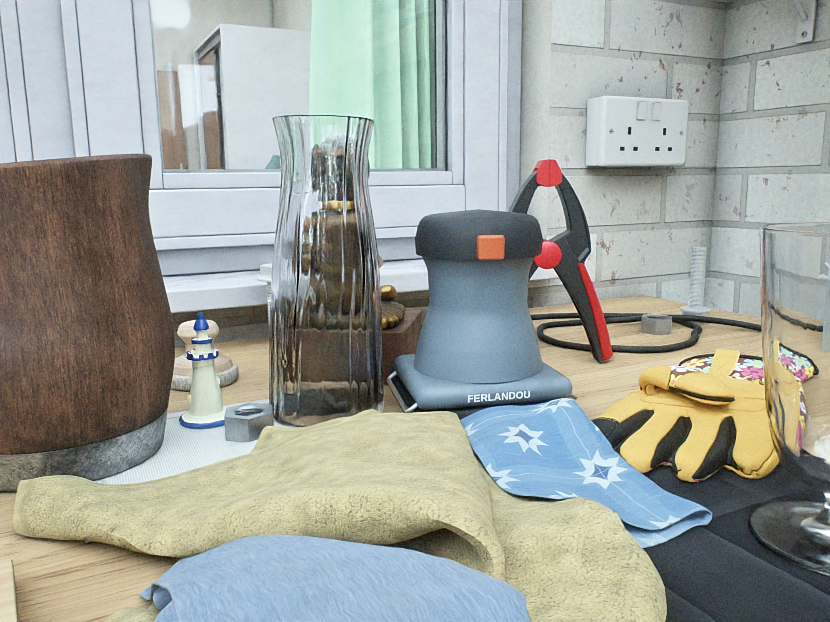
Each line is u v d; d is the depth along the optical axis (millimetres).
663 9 919
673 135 915
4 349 349
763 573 290
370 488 273
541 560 259
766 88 925
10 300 351
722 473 387
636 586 232
